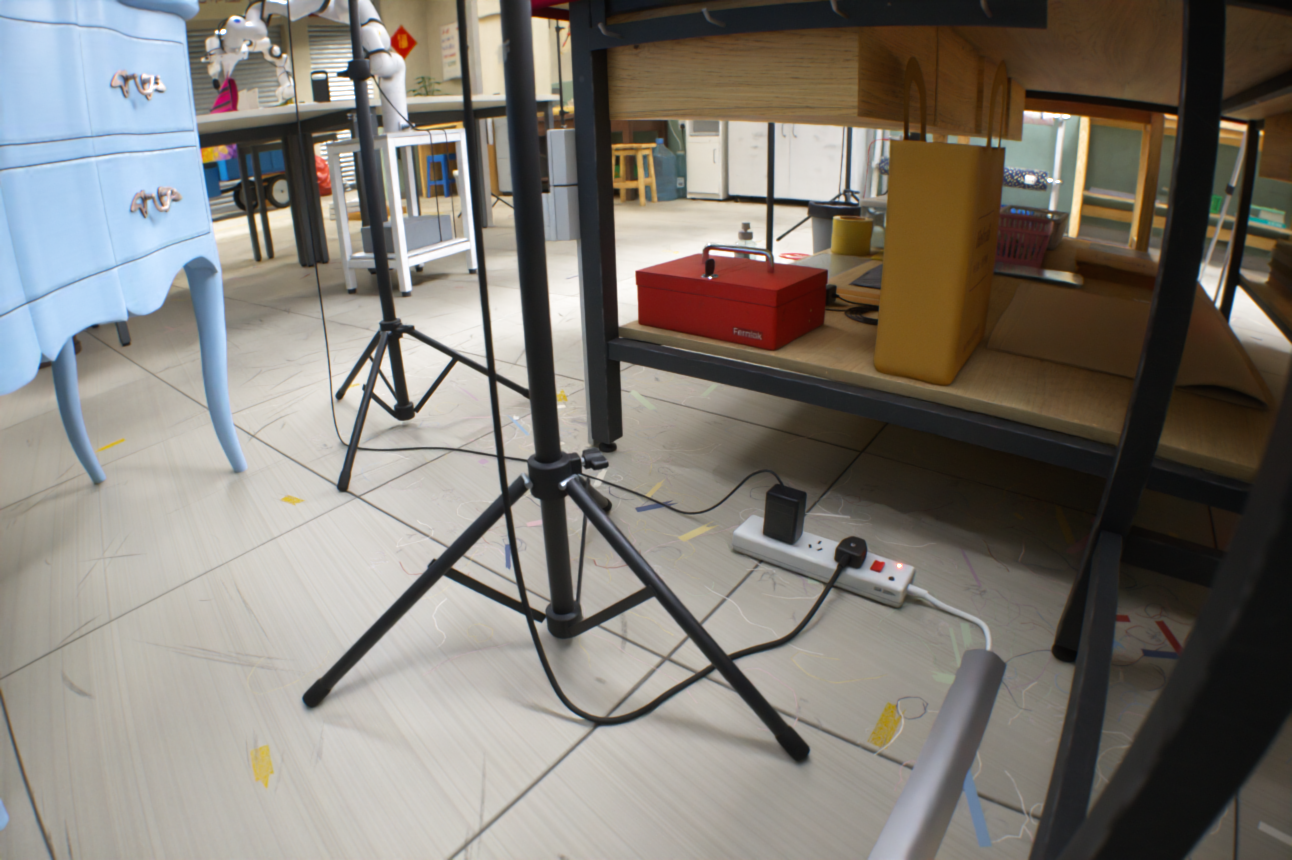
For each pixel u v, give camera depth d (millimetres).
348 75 1039
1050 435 709
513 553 621
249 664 705
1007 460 1078
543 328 581
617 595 818
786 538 839
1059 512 915
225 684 673
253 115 2202
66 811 492
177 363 1833
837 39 708
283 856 486
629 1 822
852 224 1605
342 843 504
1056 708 590
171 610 789
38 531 968
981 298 894
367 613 793
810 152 4365
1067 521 895
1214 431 657
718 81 824
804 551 825
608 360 1094
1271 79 810
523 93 495
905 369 832
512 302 2207
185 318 2399
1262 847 386
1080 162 3179
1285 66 689
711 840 507
